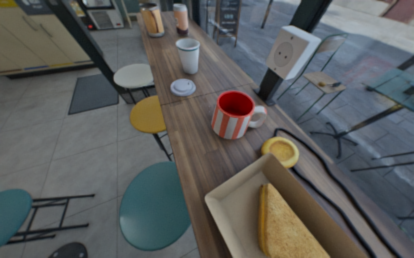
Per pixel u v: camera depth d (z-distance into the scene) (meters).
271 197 0.191
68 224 0.889
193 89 0.383
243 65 2.324
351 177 1.203
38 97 1.574
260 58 2.524
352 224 0.204
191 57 0.387
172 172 0.517
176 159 0.258
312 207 0.193
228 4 2.260
